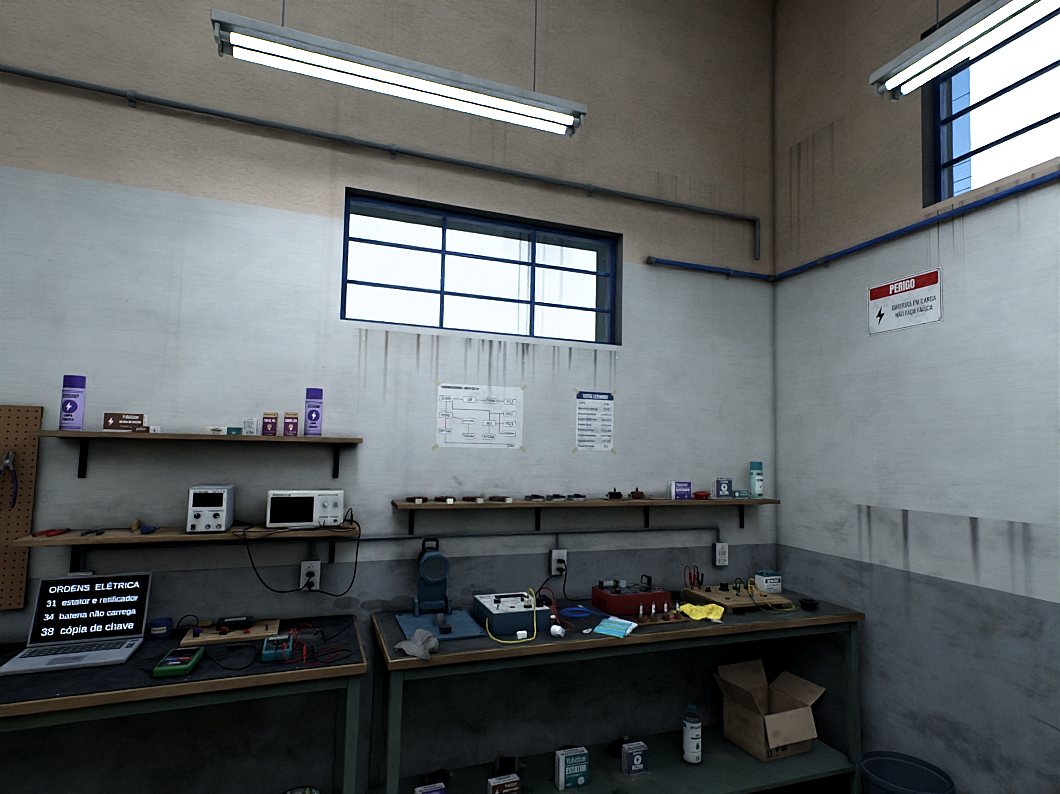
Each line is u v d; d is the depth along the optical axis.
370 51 1.977
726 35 3.483
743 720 2.867
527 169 2.984
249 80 2.549
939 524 2.534
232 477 2.434
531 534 2.860
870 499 2.842
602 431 3.045
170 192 2.418
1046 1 1.654
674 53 3.345
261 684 1.876
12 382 2.202
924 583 2.584
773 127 3.570
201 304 2.432
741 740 2.873
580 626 2.444
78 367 2.274
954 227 2.535
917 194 2.696
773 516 3.400
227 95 2.515
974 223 2.460
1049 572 2.164
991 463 2.356
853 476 2.935
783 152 3.484
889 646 2.724
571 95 3.097
